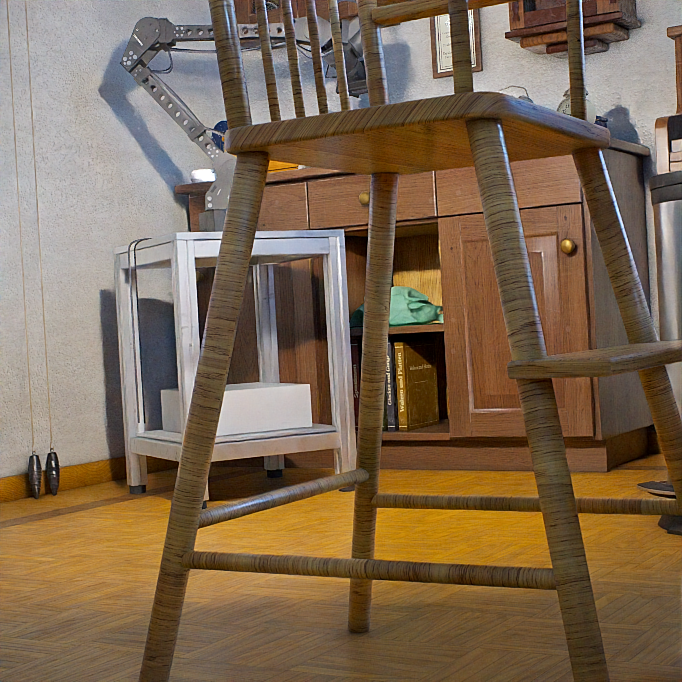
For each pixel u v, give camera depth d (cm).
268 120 393.1
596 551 203.6
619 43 333.1
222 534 241.7
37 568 216.3
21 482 312.5
